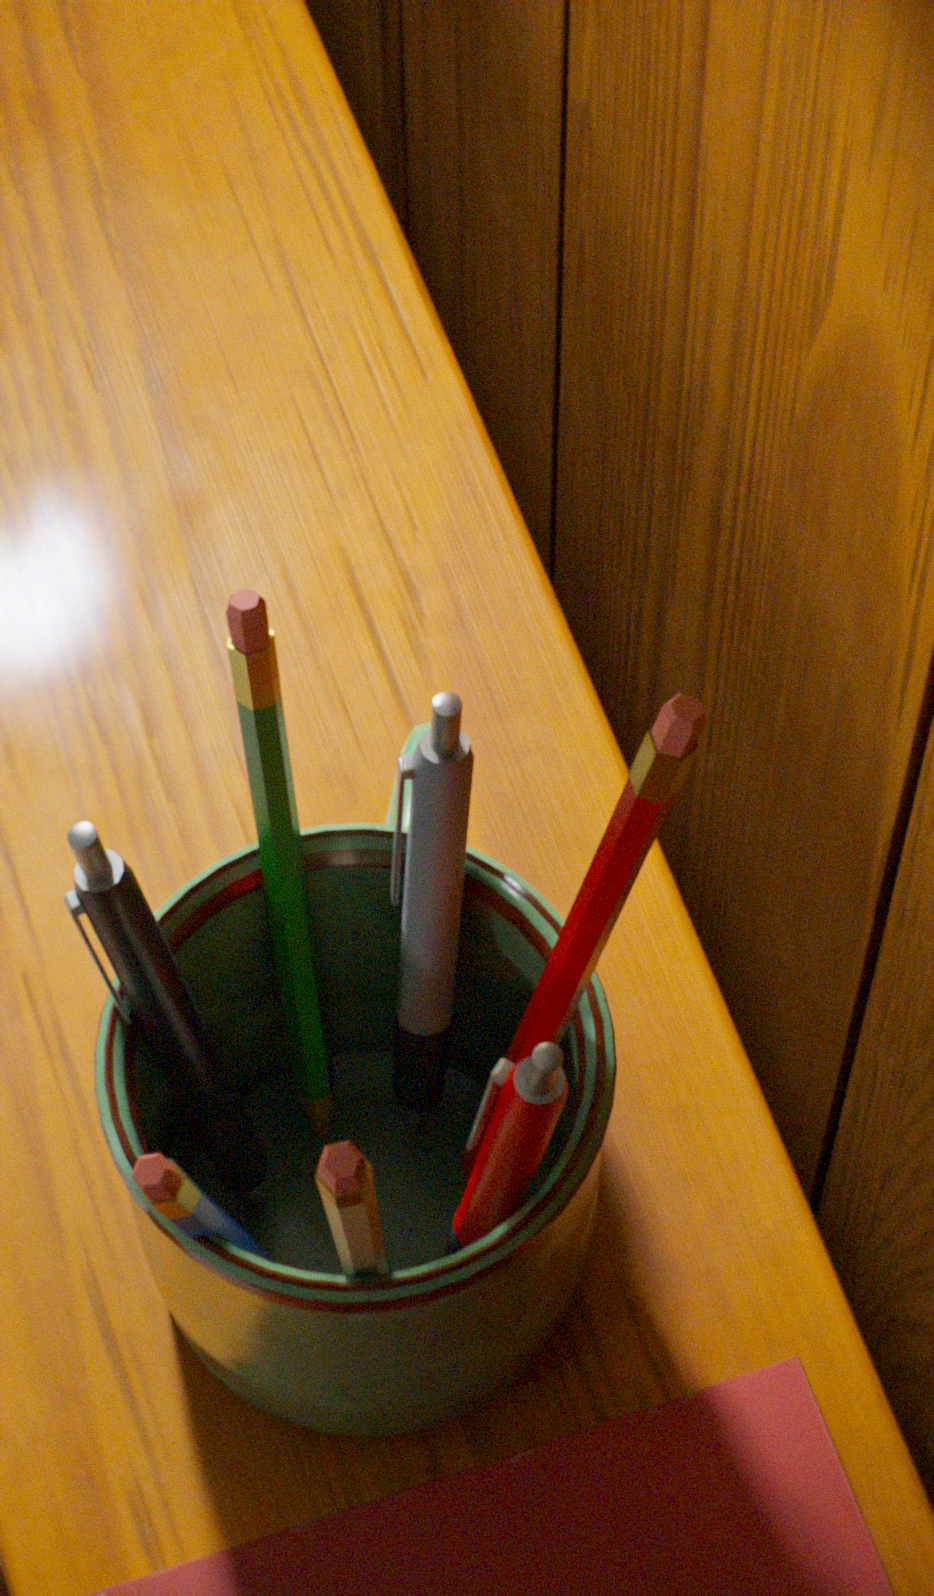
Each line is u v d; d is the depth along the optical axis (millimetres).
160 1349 677
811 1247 685
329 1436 670
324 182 795
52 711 737
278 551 754
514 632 745
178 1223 578
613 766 731
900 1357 910
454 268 1041
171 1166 558
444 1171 685
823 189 667
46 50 813
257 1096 692
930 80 589
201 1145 655
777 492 769
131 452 765
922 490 667
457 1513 648
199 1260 592
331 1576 642
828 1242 953
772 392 748
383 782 730
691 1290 682
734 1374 674
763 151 697
